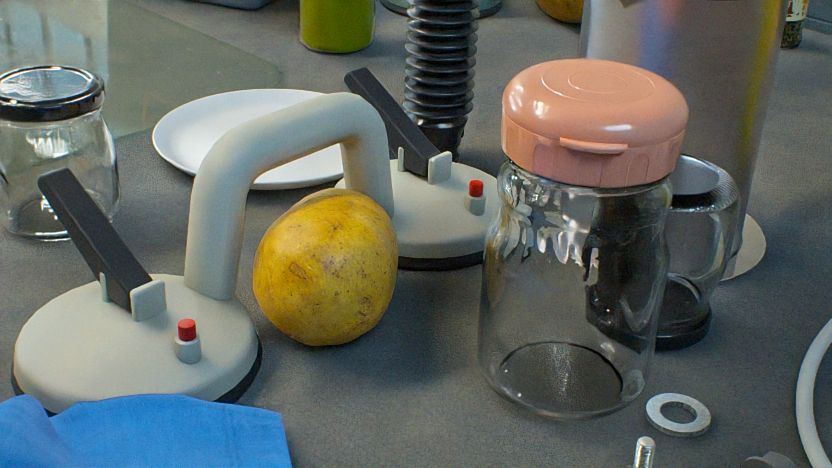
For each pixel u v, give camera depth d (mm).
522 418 526
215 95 825
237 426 490
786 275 654
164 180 731
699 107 598
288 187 711
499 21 1051
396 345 575
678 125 463
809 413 526
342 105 587
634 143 451
